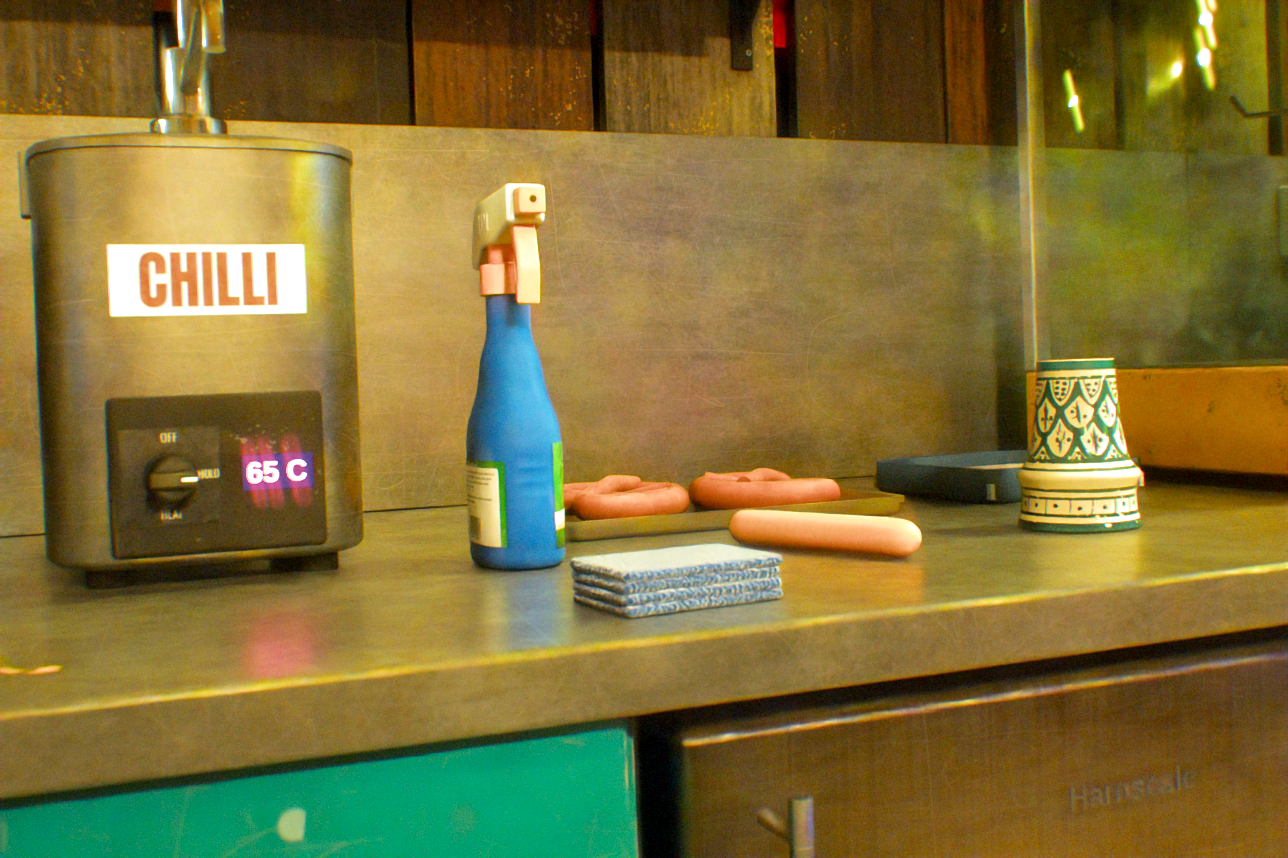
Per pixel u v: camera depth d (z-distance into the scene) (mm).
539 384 857
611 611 683
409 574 843
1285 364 1144
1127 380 1288
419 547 976
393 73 1260
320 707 566
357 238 1241
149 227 808
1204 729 809
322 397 854
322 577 843
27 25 1143
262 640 642
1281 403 1125
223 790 570
